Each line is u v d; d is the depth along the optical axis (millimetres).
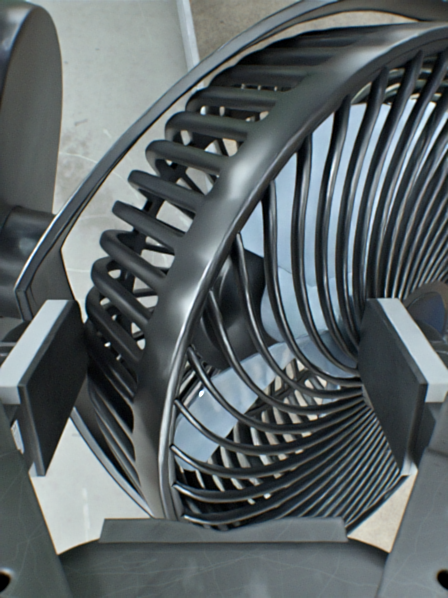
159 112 118
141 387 103
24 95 130
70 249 390
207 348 181
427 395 91
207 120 109
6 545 54
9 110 121
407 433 96
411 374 94
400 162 112
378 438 162
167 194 106
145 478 112
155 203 142
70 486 350
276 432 122
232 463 203
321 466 149
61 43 433
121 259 112
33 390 93
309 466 142
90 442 148
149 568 58
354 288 122
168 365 96
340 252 112
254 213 125
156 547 61
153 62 429
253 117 155
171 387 97
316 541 62
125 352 108
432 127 115
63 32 436
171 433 106
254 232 129
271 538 63
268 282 103
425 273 137
